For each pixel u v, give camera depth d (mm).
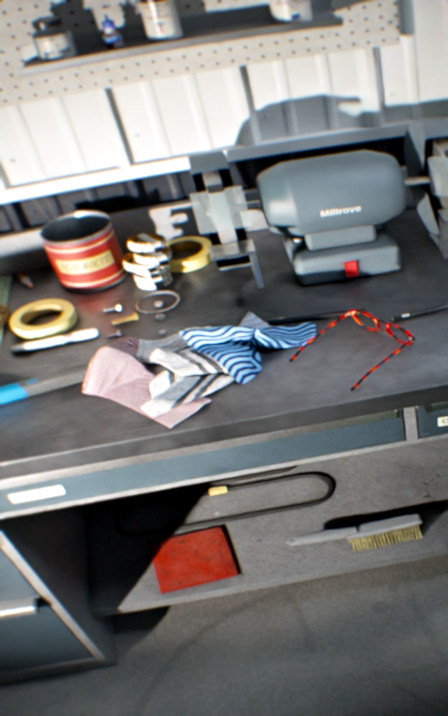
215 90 1532
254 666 1990
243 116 1569
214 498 2137
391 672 1950
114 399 1397
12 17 1309
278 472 2177
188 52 1426
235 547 2018
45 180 1602
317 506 2090
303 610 2095
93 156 1592
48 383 1410
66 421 1369
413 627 2034
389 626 2042
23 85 1412
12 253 1686
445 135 1431
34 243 1679
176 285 1632
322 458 1498
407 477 2136
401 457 2187
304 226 1494
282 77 1534
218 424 1335
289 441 1447
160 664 2011
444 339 1441
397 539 1997
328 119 1624
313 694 1924
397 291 1555
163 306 1584
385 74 1568
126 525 2094
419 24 1496
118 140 1557
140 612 2127
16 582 1622
